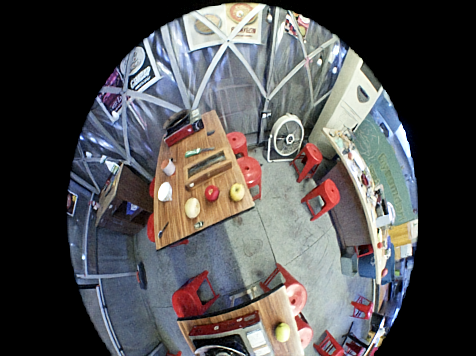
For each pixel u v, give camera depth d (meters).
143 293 0.869
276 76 1.253
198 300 0.622
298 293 0.596
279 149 1.328
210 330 0.274
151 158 1.036
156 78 0.239
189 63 0.624
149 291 0.899
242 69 1.050
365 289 0.771
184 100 0.539
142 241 1.105
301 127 0.974
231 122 1.759
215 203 0.483
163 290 0.938
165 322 0.787
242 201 0.485
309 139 1.543
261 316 0.344
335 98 0.571
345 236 1.011
